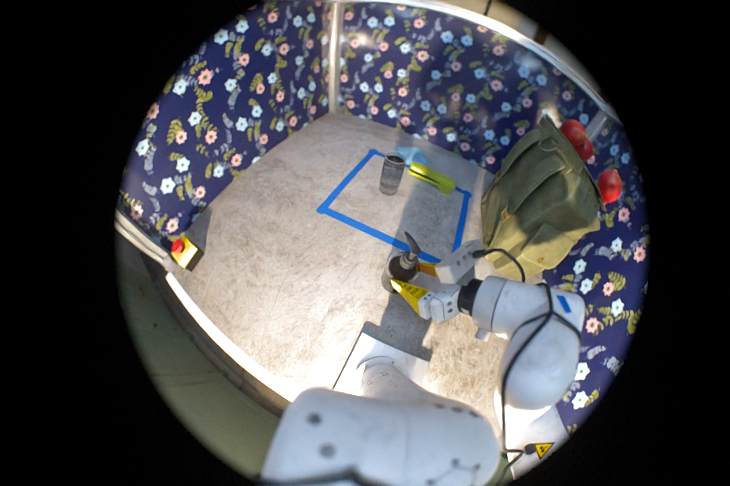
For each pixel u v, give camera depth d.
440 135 0.759
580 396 0.178
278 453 0.051
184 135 0.273
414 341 0.386
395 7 0.348
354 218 0.522
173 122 0.219
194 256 0.354
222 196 0.488
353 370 0.327
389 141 0.756
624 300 0.180
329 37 0.491
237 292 0.367
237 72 0.305
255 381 0.819
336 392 0.107
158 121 0.172
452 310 0.238
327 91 0.724
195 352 0.669
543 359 0.092
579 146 0.281
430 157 0.744
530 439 0.089
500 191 0.503
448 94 0.593
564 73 0.266
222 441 0.273
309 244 0.461
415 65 0.543
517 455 0.081
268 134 0.573
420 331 0.399
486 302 0.194
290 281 0.407
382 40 0.488
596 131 0.328
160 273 0.929
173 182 0.303
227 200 0.484
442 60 0.487
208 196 0.449
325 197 0.544
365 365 0.335
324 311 0.388
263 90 0.434
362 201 0.558
